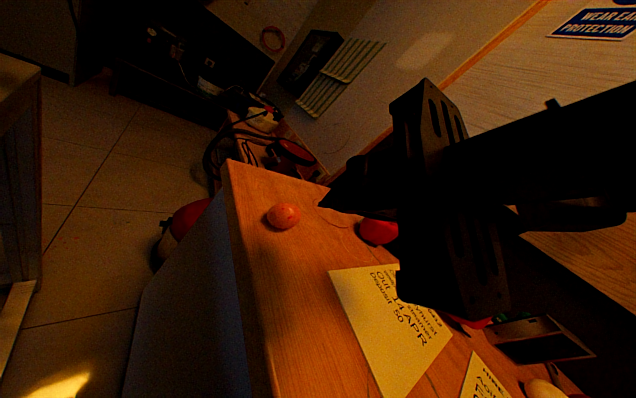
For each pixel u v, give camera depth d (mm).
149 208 1021
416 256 74
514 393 268
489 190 79
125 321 648
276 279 190
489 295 67
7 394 449
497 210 315
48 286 612
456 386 216
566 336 293
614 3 535
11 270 463
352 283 249
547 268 494
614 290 411
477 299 62
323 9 1806
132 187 1061
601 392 402
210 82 1818
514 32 685
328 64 1370
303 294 194
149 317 486
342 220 398
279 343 146
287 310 171
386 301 261
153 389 329
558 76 576
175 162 1431
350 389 149
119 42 1736
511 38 686
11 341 438
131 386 431
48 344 531
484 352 308
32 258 457
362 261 313
